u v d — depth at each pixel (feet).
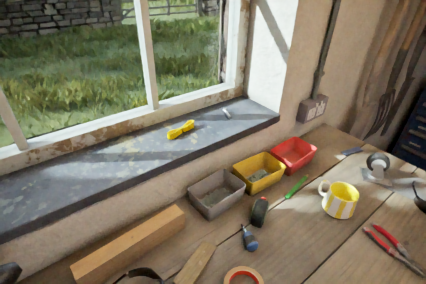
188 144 2.662
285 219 2.639
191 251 2.331
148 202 2.584
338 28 3.181
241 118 3.117
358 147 3.664
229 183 2.944
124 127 2.763
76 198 2.036
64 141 2.437
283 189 2.988
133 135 2.779
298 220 2.630
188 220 2.611
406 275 2.165
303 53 2.981
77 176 2.242
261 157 3.210
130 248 2.117
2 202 1.983
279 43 2.874
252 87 3.464
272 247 2.376
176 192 2.775
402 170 3.293
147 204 2.589
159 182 2.544
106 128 2.640
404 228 2.560
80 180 2.203
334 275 2.164
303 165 3.263
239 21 3.023
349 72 3.935
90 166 2.354
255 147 3.305
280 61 2.949
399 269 2.209
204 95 3.258
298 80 3.182
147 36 2.480
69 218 2.101
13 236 1.822
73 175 2.251
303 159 3.137
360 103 4.825
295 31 2.711
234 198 2.687
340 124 4.702
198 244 2.390
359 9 3.270
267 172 3.215
